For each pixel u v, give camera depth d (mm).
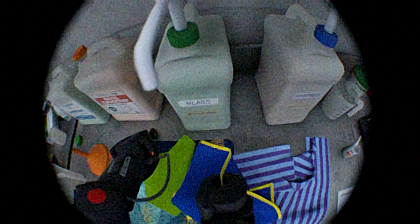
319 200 263
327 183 280
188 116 332
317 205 254
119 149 229
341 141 324
